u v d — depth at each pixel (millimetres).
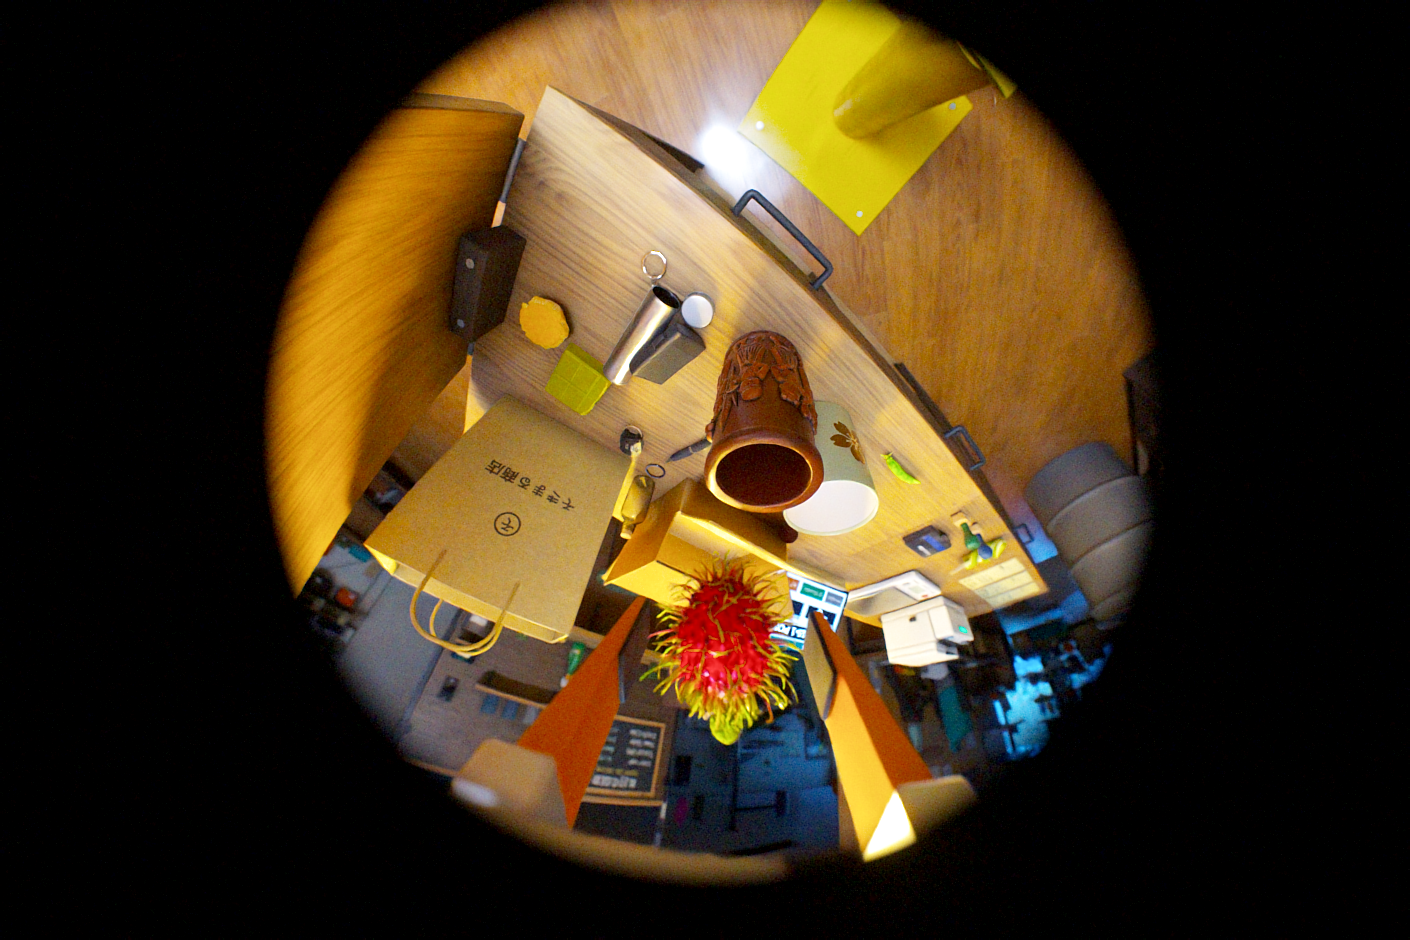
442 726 891
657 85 688
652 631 1737
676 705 1382
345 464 180
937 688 1952
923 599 735
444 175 150
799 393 226
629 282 285
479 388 397
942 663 1906
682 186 226
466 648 214
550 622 269
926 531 495
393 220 132
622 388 372
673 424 403
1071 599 2881
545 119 194
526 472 350
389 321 174
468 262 221
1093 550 1077
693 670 94
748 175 835
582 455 413
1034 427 1297
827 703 78
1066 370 1072
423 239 167
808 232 926
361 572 1863
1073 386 1114
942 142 687
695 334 304
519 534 303
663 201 235
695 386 359
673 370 324
